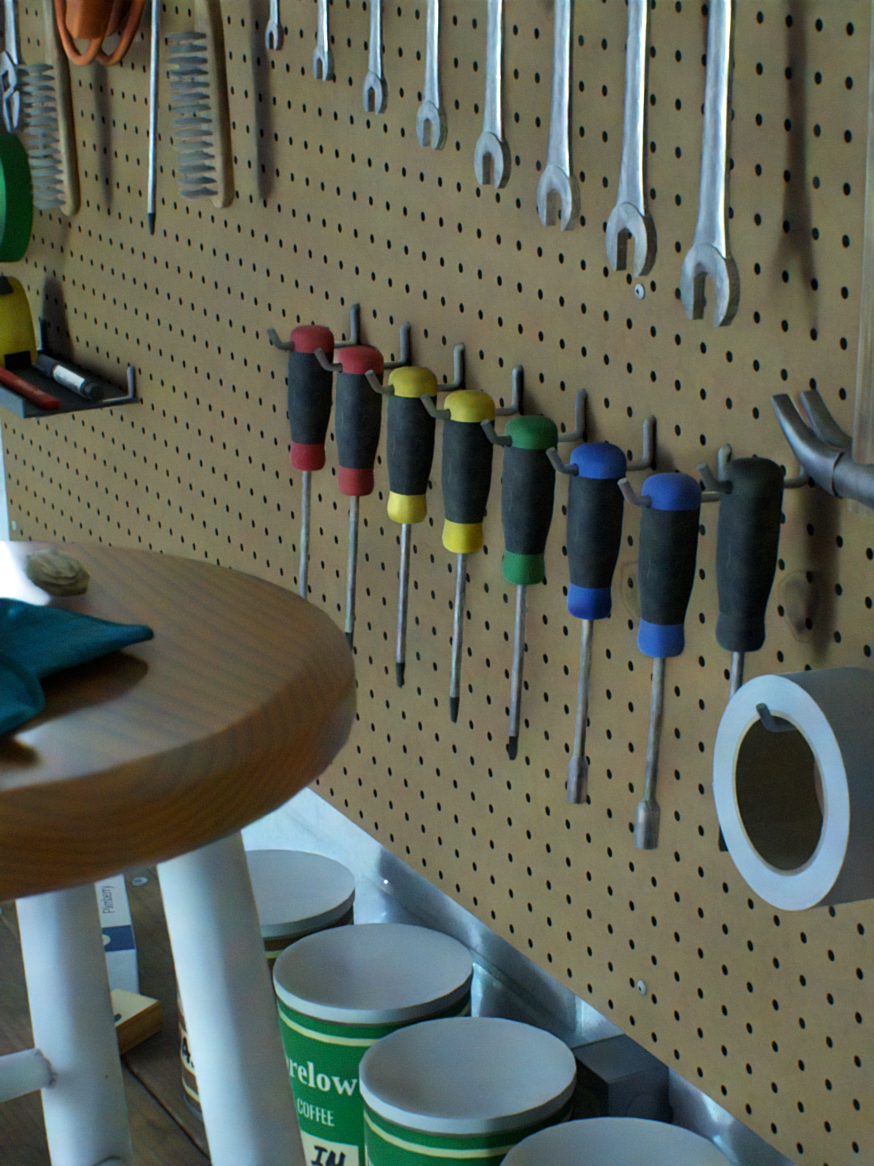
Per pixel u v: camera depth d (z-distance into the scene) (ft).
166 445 7.148
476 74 5.241
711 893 4.927
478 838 5.790
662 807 5.040
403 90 5.539
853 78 4.136
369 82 5.335
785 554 4.522
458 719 5.785
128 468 7.452
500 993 5.981
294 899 6.058
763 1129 4.894
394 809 6.171
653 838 4.745
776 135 4.348
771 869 4.266
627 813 5.168
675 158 4.635
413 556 5.859
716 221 4.272
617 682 5.120
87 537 7.875
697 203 4.595
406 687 6.003
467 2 5.227
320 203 6.004
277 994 5.704
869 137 3.832
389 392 5.425
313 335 5.830
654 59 4.645
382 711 6.144
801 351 4.383
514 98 5.119
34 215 7.841
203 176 6.236
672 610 4.612
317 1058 5.585
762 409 4.515
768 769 4.370
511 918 5.705
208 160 6.158
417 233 5.587
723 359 4.600
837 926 4.561
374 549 6.040
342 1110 5.593
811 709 4.134
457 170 5.379
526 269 5.184
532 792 5.520
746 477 4.312
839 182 4.213
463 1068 5.258
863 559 4.318
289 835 6.975
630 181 4.492
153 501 7.310
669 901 5.074
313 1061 5.594
